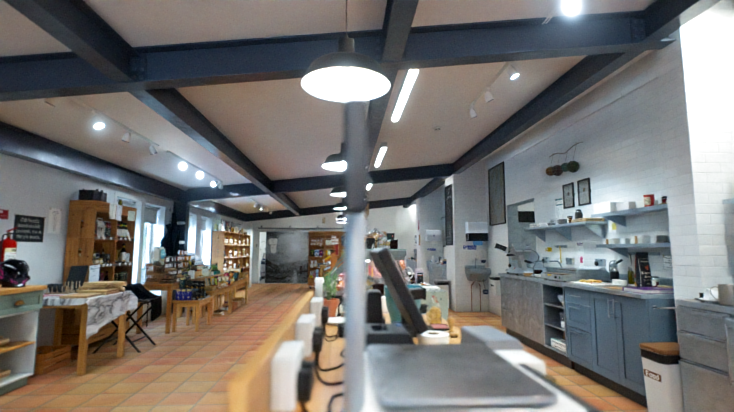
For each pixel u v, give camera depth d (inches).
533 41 126.27
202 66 119.29
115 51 110.14
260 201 454.04
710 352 103.91
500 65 156.77
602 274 177.74
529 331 207.26
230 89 151.71
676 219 125.60
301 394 28.74
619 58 137.54
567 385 152.31
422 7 112.20
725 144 121.48
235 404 21.31
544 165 244.48
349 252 25.30
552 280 185.66
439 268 399.15
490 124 239.56
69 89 114.88
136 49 116.37
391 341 39.79
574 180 212.44
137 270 276.62
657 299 128.15
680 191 124.19
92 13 96.63
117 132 184.30
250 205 478.04
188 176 289.47
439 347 36.35
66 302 163.59
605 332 147.86
